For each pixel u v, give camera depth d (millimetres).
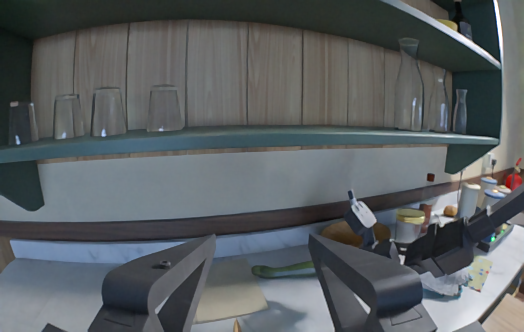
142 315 59
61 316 305
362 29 553
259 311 429
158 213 591
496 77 610
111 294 59
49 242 465
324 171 716
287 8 466
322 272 113
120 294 60
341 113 681
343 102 676
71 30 407
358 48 658
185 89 543
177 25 502
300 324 397
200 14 483
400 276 67
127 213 564
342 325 87
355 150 737
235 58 562
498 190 568
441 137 498
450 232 256
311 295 479
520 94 1199
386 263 80
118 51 470
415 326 54
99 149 291
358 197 778
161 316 87
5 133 316
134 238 563
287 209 691
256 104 602
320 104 655
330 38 625
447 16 762
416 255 296
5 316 227
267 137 365
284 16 513
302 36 603
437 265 254
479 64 610
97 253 514
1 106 294
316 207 710
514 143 1263
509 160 1261
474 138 561
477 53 515
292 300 465
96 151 290
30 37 351
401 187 841
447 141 510
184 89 541
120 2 352
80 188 510
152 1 381
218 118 581
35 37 363
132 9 396
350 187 759
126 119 513
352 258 90
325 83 647
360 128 578
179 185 595
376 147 746
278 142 372
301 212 697
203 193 619
